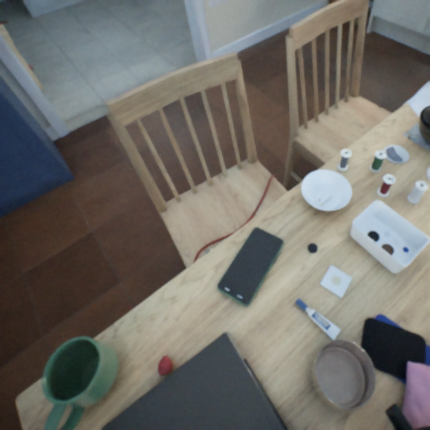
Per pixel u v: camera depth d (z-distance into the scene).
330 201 0.692
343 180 0.686
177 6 3.081
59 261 1.436
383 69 2.259
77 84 2.319
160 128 1.973
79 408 0.462
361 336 0.527
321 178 0.707
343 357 0.507
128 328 0.551
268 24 2.551
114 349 0.499
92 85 2.302
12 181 1.508
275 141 1.855
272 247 0.625
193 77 0.849
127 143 0.834
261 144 1.846
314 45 1.064
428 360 0.499
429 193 0.699
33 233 1.536
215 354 0.503
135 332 0.547
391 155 0.767
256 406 0.459
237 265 0.605
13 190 1.538
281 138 1.868
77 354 0.500
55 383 0.454
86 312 1.288
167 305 0.573
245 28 2.421
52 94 2.255
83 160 1.830
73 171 1.779
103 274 1.387
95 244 1.482
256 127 1.938
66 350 0.469
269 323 0.546
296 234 0.651
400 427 0.410
